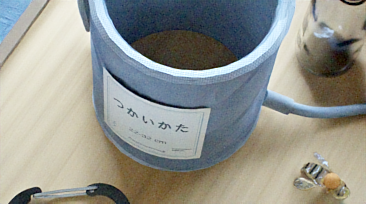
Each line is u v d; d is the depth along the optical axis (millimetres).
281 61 670
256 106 604
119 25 627
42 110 649
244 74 523
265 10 581
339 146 649
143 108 553
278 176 640
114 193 624
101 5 527
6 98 651
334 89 664
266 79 572
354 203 636
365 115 658
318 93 663
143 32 664
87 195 626
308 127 653
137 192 632
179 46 671
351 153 648
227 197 633
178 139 580
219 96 535
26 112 648
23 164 635
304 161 645
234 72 516
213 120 567
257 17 600
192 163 624
